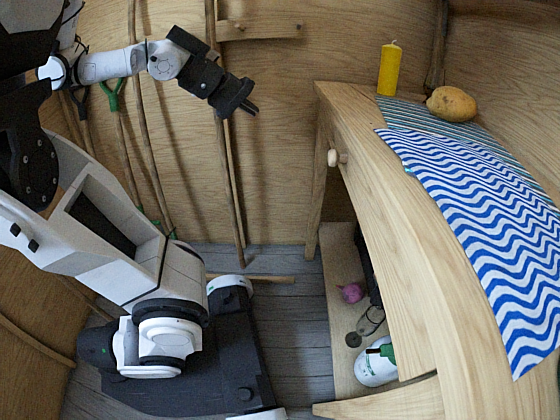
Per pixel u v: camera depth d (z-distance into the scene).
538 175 0.238
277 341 0.834
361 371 0.491
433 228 0.149
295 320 0.907
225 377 0.567
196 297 0.344
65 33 0.210
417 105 0.466
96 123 0.759
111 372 0.492
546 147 0.236
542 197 0.178
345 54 0.621
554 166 0.219
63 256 0.175
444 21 0.436
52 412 0.334
